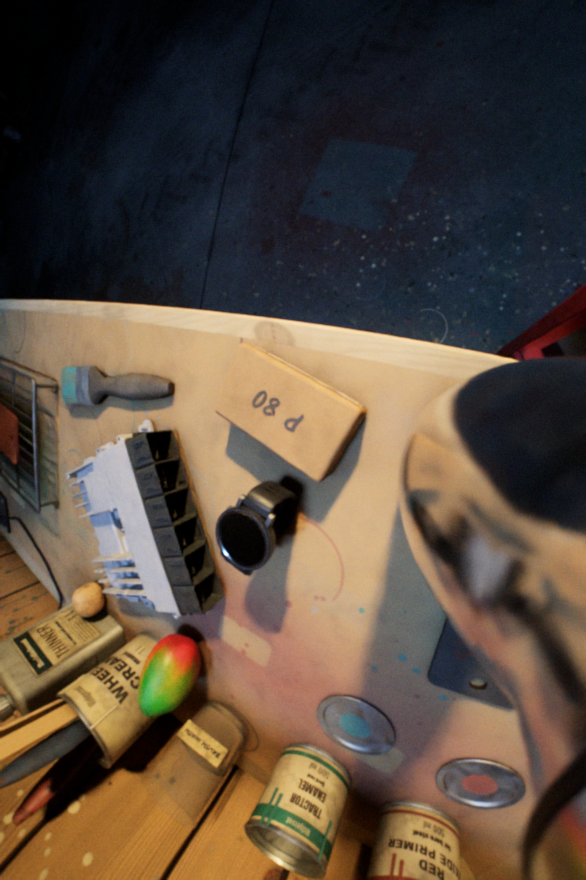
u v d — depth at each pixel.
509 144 0.706
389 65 0.793
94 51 1.456
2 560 0.592
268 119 1.019
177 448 0.280
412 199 0.860
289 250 1.072
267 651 0.278
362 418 0.195
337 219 0.975
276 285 1.117
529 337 0.576
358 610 0.227
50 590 0.533
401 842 0.194
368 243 0.944
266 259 1.119
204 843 0.257
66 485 0.416
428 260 0.873
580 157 0.630
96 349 0.332
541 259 0.736
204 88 1.121
